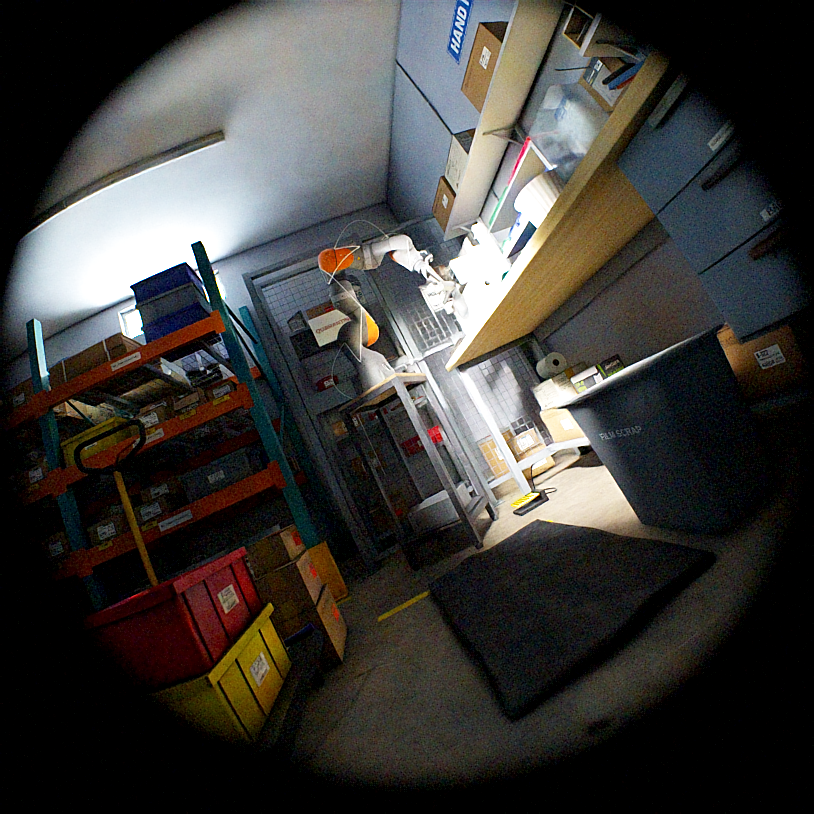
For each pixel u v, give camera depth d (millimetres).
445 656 862
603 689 516
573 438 1893
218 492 1928
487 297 1905
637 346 1624
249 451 2108
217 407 2048
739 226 540
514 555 1274
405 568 1820
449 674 777
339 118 2653
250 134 2429
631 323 1602
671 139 580
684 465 771
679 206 630
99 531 1822
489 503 1886
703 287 1208
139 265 2991
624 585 756
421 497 2054
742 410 794
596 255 1337
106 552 1769
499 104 1509
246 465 2031
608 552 945
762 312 562
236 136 2389
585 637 646
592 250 1254
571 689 556
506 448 2058
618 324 1679
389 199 3742
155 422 2014
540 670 631
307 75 2213
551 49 1293
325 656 1068
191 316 2242
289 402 3175
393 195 3593
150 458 2456
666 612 614
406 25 2058
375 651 1059
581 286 1722
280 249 3561
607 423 964
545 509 1648
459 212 2212
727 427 778
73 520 1787
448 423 1976
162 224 2743
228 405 2057
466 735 559
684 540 811
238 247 3439
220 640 637
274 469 1990
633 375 790
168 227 2802
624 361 1739
